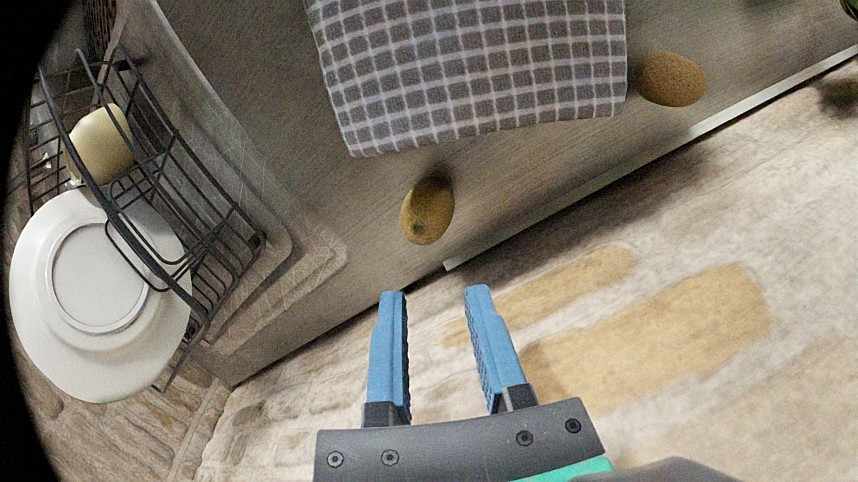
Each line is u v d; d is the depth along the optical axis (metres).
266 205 0.222
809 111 0.143
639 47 0.170
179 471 0.242
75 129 0.074
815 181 0.114
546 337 0.159
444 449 0.063
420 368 0.196
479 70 0.125
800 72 0.163
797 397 0.065
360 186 0.223
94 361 0.085
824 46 0.141
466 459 0.061
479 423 0.070
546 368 0.142
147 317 0.144
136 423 0.214
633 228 0.186
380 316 0.110
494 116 0.140
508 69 0.128
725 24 0.151
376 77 0.122
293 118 0.184
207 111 0.163
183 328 0.184
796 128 0.147
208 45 0.133
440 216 0.194
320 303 0.296
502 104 0.137
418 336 0.222
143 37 0.102
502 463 0.061
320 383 0.251
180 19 0.110
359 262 0.267
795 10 0.129
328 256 0.258
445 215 0.197
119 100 0.126
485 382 0.096
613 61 0.129
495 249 0.266
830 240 0.089
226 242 0.246
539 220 0.245
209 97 0.156
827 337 0.070
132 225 0.119
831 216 0.095
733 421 0.076
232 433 0.302
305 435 0.203
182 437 0.284
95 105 0.099
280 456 0.194
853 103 0.116
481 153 0.215
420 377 0.193
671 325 0.119
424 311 0.247
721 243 0.136
